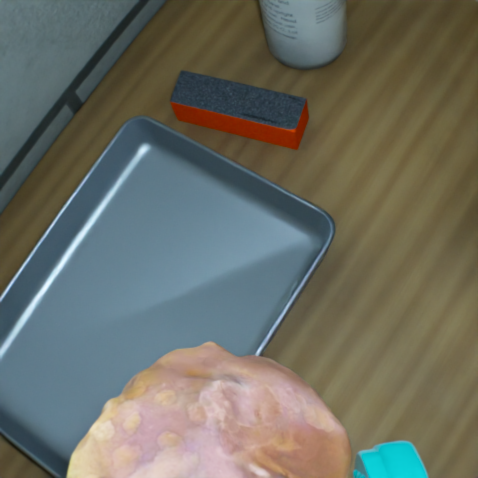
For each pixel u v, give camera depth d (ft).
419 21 1.634
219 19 1.713
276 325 1.335
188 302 1.467
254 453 0.406
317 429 0.432
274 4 1.421
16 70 1.420
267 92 1.521
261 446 0.410
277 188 1.429
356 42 1.636
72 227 1.530
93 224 1.557
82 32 1.547
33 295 1.509
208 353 0.459
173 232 1.525
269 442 0.413
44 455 1.346
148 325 1.462
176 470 0.374
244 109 1.515
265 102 1.514
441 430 1.317
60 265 1.532
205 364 0.446
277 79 1.629
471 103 1.541
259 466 0.406
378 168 1.519
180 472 0.374
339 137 1.557
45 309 1.506
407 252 1.447
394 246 1.456
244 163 1.567
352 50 1.630
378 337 1.397
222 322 1.443
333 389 1.375
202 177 1.557
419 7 1.648
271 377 0.448
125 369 1.437
